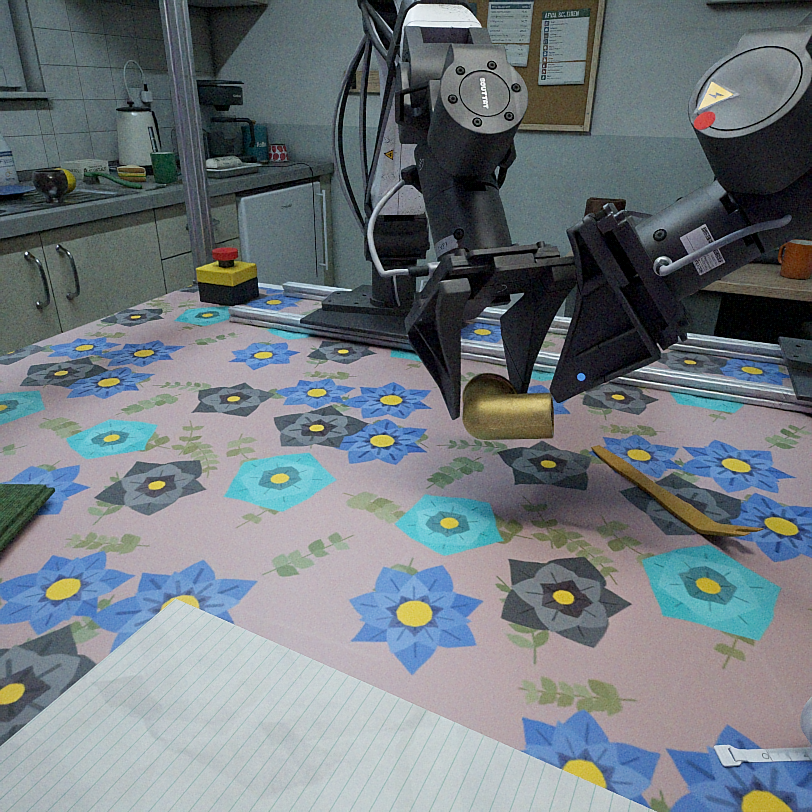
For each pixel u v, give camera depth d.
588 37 2.250
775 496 0.550
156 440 0.626
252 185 2.341
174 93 0.999
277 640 0.400
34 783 0.316
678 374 0.736
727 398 0.719
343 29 2.588
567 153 2.435
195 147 1.031
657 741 0.340
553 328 0.914
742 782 0.321
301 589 0.441
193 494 0.543
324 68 2.682
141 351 0.837
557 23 2.269
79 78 2.284
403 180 0.511
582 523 0.512
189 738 0.339
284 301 1.042
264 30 2.721
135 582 0.445
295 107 2.801
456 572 0.458
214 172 2.272
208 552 0.475
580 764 0.328
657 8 2.149
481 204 0.463
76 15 2.230
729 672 0.382
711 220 0.386
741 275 1.771
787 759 0.332
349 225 2.919
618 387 0.751
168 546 0.481
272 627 0.410
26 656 0.386
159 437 0.631
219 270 1.002
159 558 0.468
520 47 2.347
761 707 0.360
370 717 0.351
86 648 0.393
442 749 0.335
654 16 2.161
